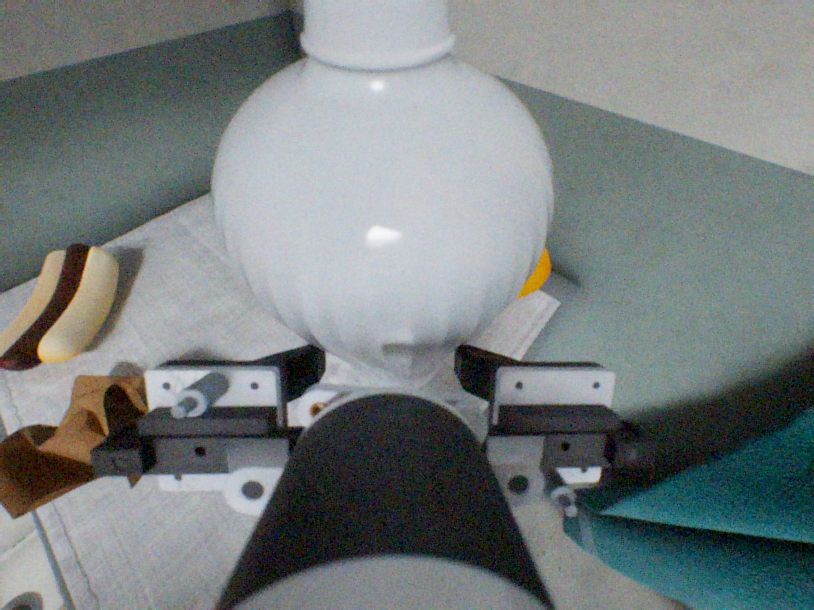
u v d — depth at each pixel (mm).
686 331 326
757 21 178
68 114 313
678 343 341
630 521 461
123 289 350
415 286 99
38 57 281
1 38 261
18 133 296
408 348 125
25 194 321
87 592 206
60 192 340
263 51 413
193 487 106
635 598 823
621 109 245
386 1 81
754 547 303
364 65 89
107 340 313
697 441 414
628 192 279
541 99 278
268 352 304
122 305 338
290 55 441
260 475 78
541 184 113
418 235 93
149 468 91
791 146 199
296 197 93
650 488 375
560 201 328
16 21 262
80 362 299
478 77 114
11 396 280
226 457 94
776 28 175
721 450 397
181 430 94
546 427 101
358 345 124
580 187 304
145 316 330
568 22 233
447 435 63
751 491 284
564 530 639
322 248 94
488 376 151
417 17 86
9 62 271
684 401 386
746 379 316
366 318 106
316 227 93
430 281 99
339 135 93
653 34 208
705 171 235
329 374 293
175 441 92
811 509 245
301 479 53
